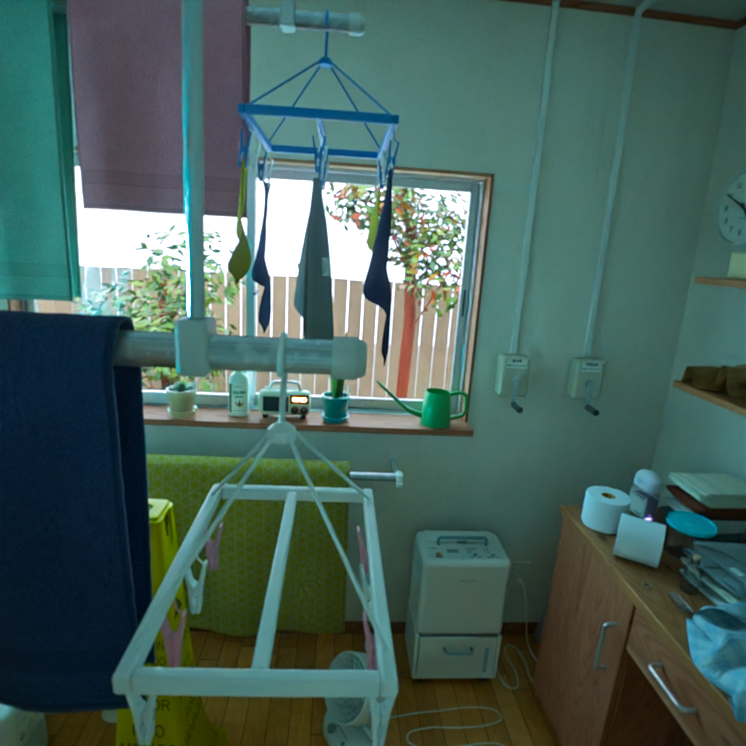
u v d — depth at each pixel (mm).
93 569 452
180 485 1638
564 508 1625
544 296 1811
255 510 1672
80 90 933
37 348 402
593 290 1808
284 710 1734
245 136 974
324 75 1596
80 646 467
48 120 946
